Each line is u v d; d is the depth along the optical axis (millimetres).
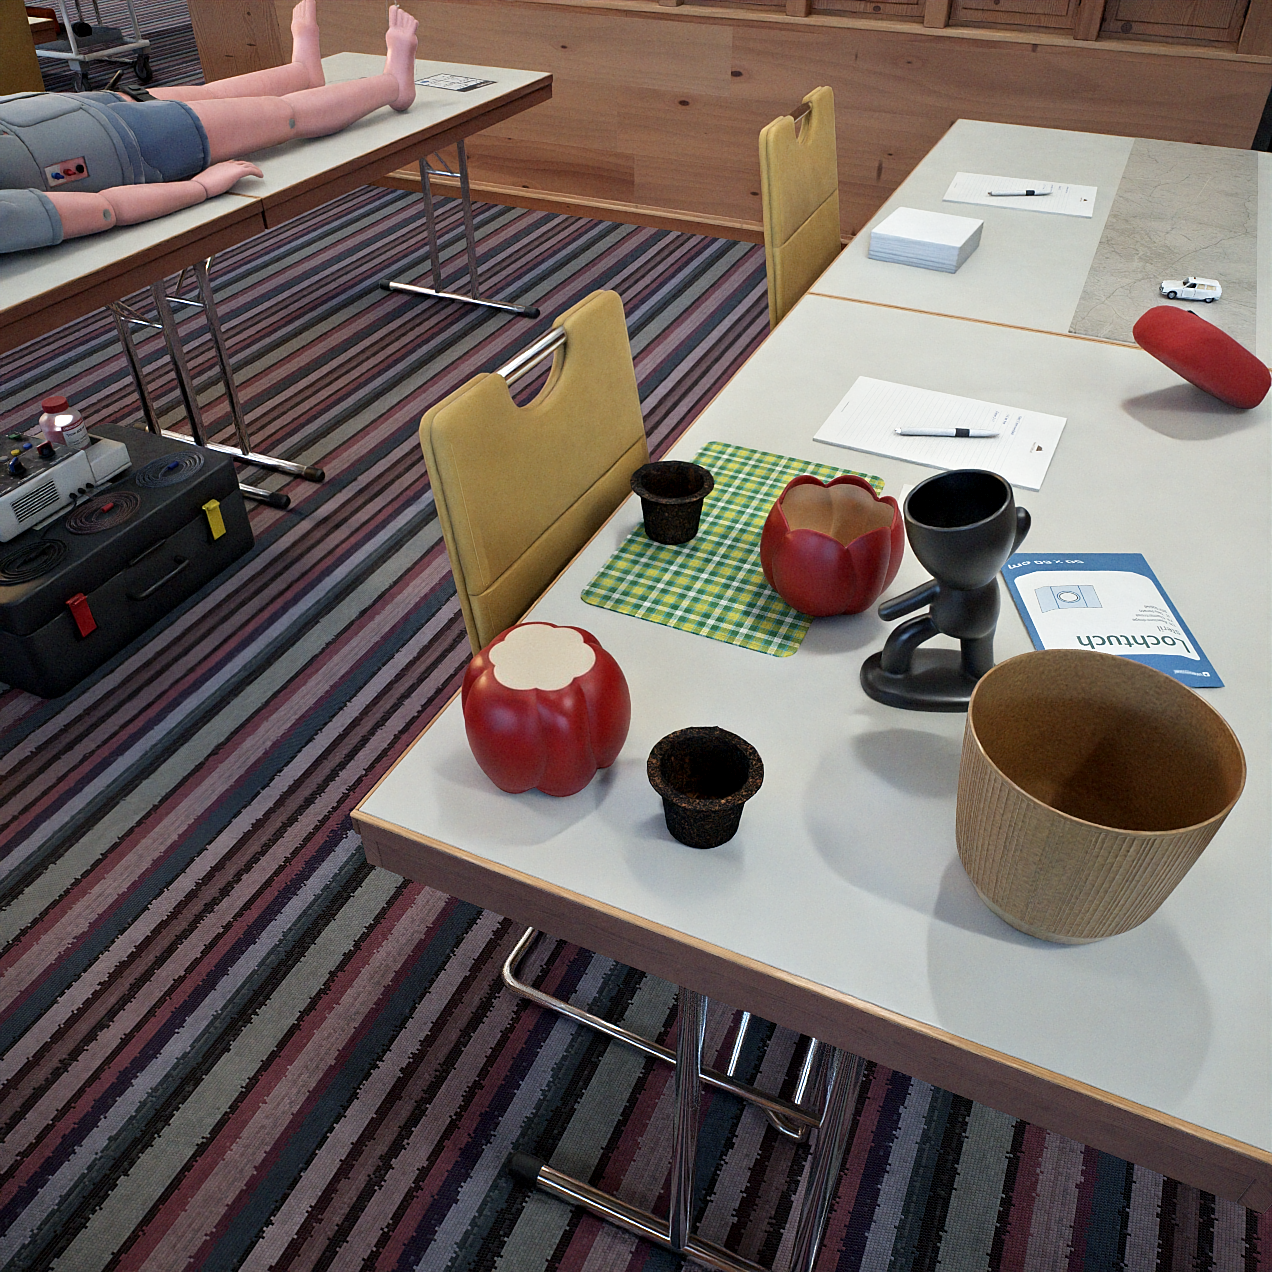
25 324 1839
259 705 2126
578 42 4026
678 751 910
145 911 1743
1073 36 3376
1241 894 865
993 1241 1354
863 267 1944
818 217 2142
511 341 3467
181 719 2094
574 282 3863
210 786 1957
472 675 922
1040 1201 1392
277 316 3624
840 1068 944
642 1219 1343
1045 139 2618
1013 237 2071
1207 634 1124
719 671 1078
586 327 1242
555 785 922
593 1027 1567
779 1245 1351
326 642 2279
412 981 1644
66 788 1953
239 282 3862
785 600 1132
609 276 3909
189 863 1820
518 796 947
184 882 1789
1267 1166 703
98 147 2101
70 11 8170
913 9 3561
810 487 1168
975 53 3512
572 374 1235
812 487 1168
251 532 2532
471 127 2879
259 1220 1373
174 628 2315
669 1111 1486
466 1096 1502
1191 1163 738
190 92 2516
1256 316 1776
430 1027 1584
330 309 3671
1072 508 1315
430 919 1733
